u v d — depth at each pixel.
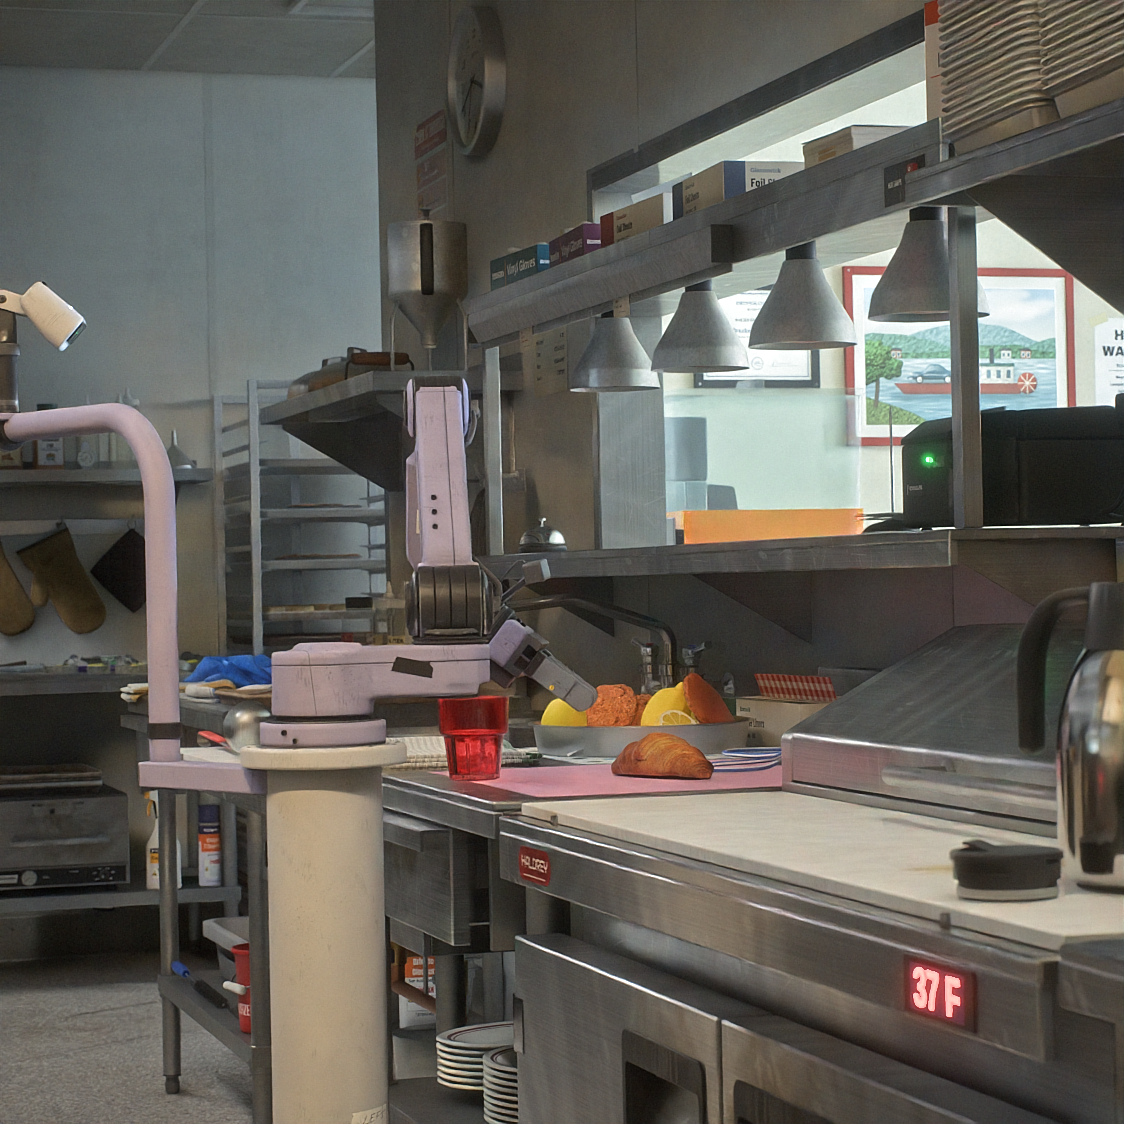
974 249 3.136
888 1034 2.151
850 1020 2.221
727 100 4.426
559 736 3.633
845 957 2.036
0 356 3.187
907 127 3.615
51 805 8.107
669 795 2.987
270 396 8.954
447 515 2.897
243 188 9.043
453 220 6.003
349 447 6.463
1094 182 3.037
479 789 3.106
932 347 6.932
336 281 9.130
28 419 3.136
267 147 9.068
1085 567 3.233
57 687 8.060
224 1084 6.501
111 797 8.159
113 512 8.906
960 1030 1.853
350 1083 2.765
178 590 8.964
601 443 5.072
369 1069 2.778
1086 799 1.976
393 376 5.448
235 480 9.023
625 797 2.972
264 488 9.051
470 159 5.873
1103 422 3.227
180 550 8.967
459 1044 3.573
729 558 3.776
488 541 4.986
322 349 9.113
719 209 3.787
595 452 5.089
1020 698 2.066
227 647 8.896
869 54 3.885
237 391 9.028
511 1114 3.314
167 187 8.970
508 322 4.690
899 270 3.544
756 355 6.795
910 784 2.543
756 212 3.657
